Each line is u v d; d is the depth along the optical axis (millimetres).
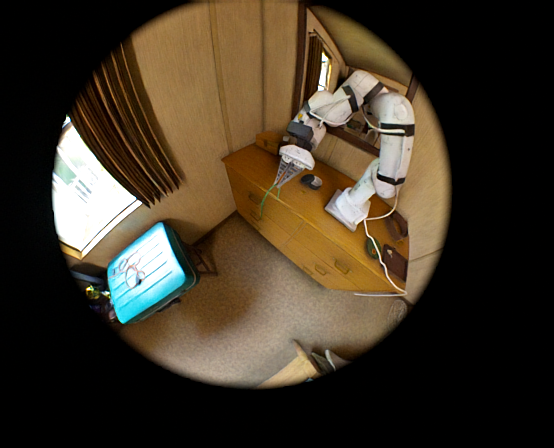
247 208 956
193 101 431
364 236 338
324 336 426
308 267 728
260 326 595
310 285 812
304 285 822
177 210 731
